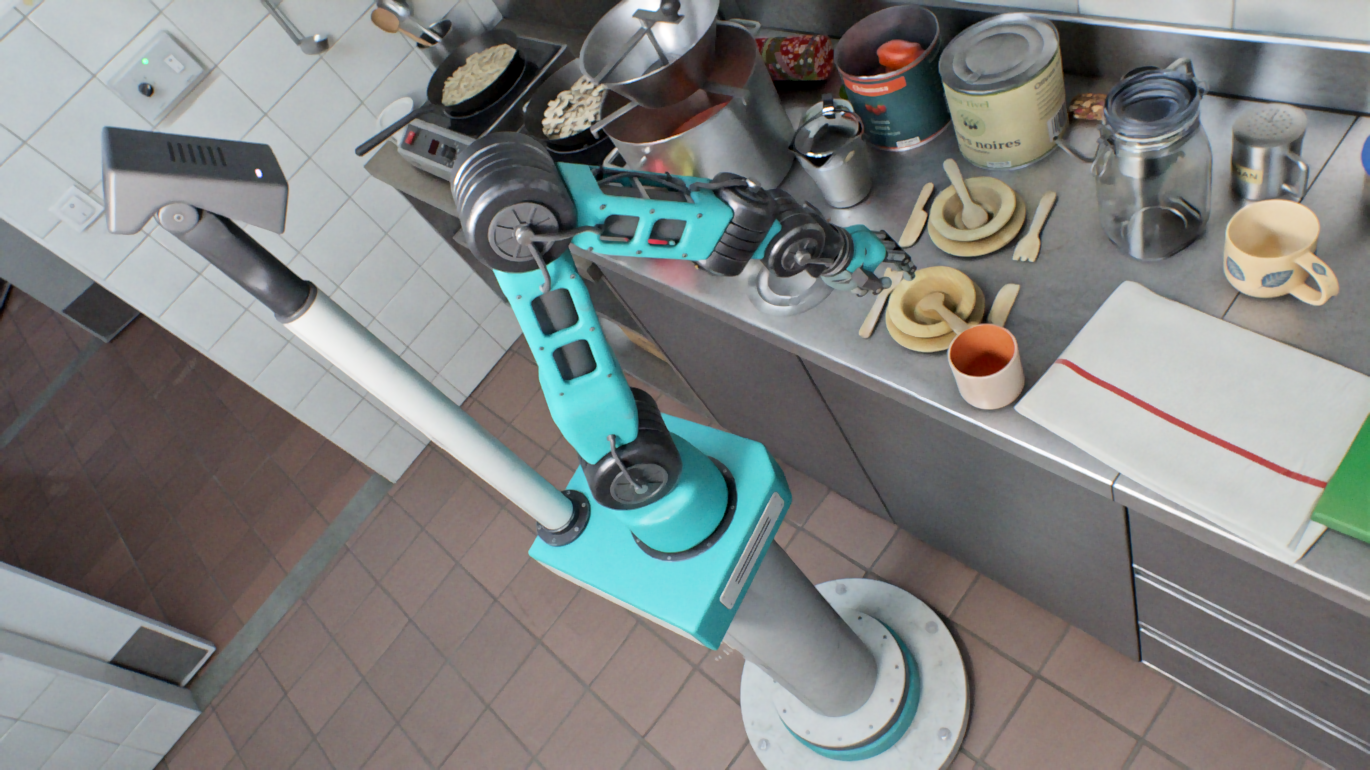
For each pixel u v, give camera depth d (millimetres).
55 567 3501
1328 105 1113
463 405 2928
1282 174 1054
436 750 2273
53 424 4145
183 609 3014
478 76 2122
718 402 2042
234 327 2333
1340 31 1045
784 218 920
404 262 2593
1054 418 1055
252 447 3333
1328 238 1031
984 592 1881
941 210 1260
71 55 1880
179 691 2736
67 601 2447
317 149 2301
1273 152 1026
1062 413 1054
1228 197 1114
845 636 1587
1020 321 1152
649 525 1119
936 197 1324
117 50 1928
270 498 3123
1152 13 1182
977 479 1333
